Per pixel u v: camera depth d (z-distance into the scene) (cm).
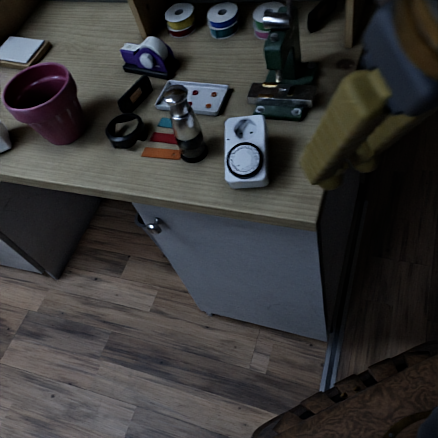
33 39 124.0
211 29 110.8
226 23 107.9
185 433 138.5
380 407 70.9
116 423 144.5
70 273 179.3
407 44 20.8
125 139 94.3
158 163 93.2
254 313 134.7
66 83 92.8
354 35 98.9
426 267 150.4
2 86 119.1
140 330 159.6
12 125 109.7
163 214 100.0
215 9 110.3
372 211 165.7
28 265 166.8
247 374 143.7
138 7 109.3
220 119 96.3
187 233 104.2
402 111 23.7
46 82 101.0
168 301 163.4
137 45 107.7
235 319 154.2
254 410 137.7
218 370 146.3
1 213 149.2
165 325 158.6
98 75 113.6
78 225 185.2
